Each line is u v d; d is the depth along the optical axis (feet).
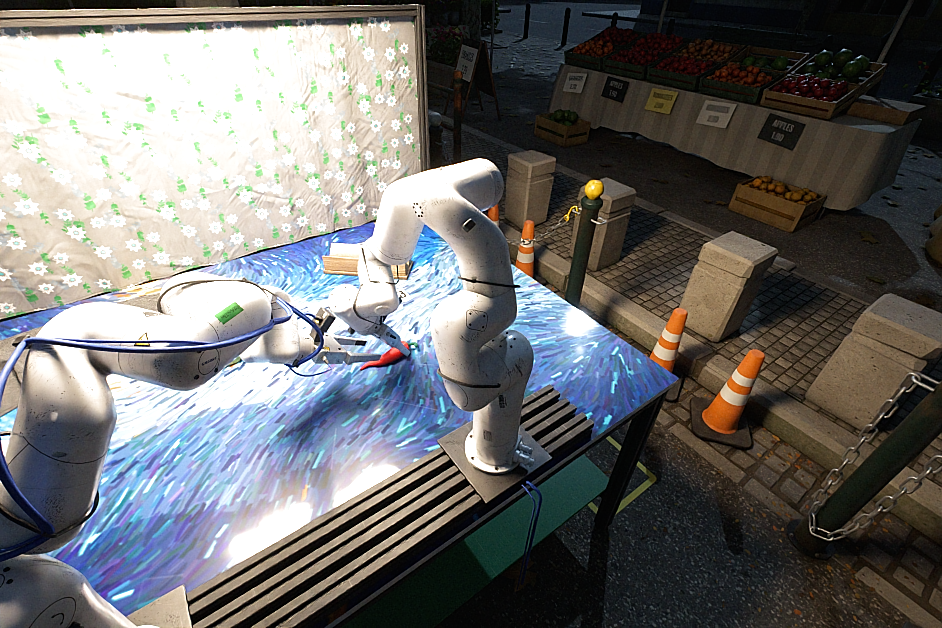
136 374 1.712
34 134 3.876
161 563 2.683
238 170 4.986
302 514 2.939
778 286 9.378
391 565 2.653
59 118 3.930
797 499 5.996
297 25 4.602
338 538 2.692
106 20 3.702
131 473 3.143
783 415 6.691
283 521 2.900
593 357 4.197
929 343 5.472
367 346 4.239
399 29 5.202
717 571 5.248
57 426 1.521
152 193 4.617
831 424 6.507
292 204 5.518
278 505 2.984
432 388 3.840
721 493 6.034
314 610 2.392
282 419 3.542
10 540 1.489
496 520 4.868
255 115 4.786
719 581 5.163
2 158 3.843
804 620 4.875
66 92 3.872
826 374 6.533
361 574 2.537
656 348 7.230
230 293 2.015
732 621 4.849
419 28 5.209
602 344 4.346
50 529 1.499
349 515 2.805
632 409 3.711
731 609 4.940
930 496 5.643
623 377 4.000
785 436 6.743
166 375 1.679
